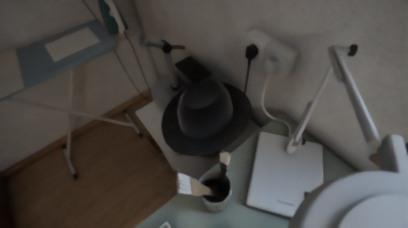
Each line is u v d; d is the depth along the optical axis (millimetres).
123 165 1607
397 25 360
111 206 1430
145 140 1731
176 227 534
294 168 590
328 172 601
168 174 1549
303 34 518
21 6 1052
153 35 1444
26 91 1321
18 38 1127
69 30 1201
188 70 876
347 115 543
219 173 510
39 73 984
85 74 1501
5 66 1027
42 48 1106
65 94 1499
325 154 634
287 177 576
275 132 688
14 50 1106
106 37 1138
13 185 1548
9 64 1035
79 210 1423
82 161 1642
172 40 1219
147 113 986
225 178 493
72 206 1440
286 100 704
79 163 1633
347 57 461
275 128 697
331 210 149
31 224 1381
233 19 695
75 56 1049
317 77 554
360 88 476
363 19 397
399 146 179
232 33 740
